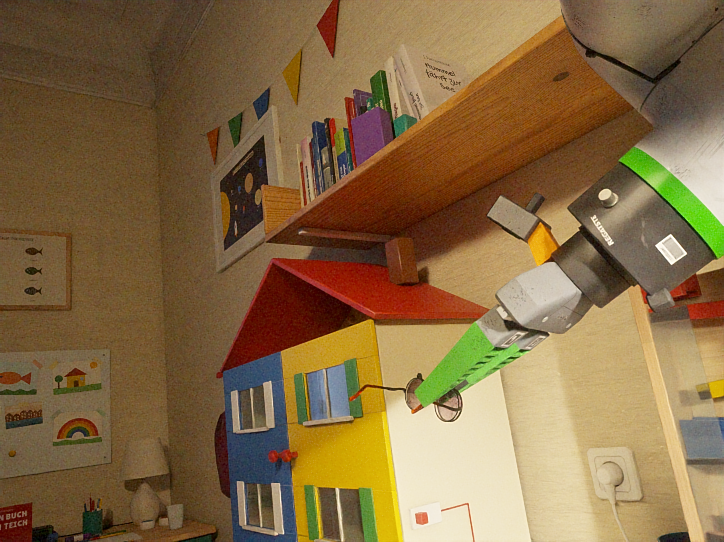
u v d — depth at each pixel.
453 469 0.951
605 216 0.411
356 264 1.348
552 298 0.416
